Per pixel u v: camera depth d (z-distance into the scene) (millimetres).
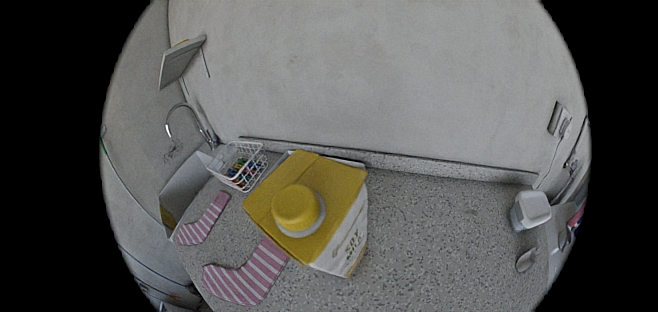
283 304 156
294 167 110
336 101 318
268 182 101
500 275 105
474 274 140
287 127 422
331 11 189
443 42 168
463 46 155
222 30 239
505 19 69
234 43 268
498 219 202
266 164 461
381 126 323
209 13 188
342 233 85
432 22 152
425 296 146
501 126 203
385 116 304
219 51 293
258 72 320
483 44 132
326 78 287
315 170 105
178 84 477
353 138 372
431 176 346
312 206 70
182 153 607
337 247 84
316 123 377
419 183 337
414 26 170
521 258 94
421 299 144
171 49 145
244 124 490
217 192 377
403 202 305
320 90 311
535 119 136
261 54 281
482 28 113
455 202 275
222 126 571
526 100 134
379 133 337
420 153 333
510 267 102
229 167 466
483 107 204
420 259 204
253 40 257
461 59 172
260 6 190
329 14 194
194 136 696
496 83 161
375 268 208
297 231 68
